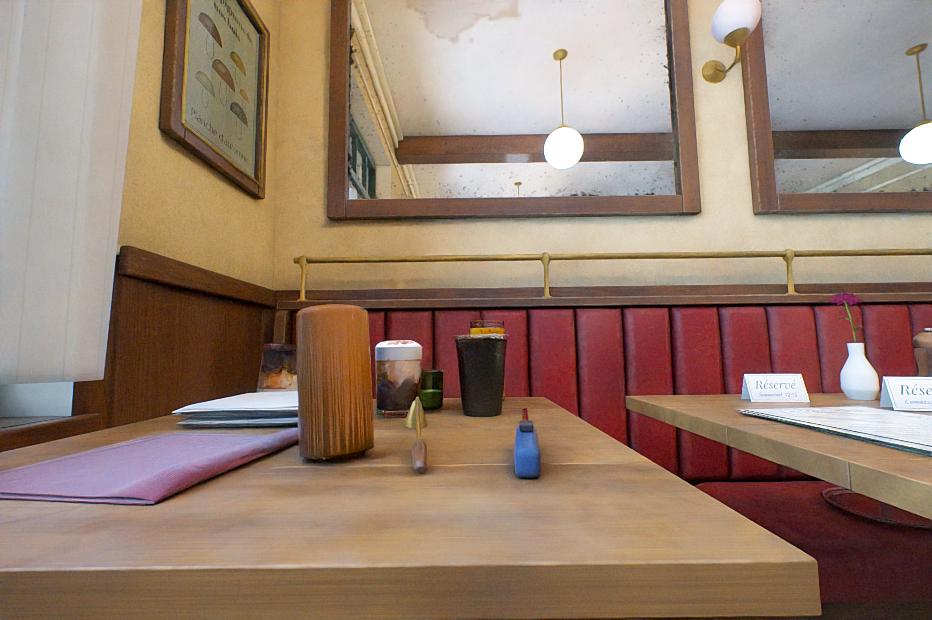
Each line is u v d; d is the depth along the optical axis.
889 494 0.340
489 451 0.426
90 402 0.720
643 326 1.268
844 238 1.418
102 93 0.657
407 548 0.220
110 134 0.664
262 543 0.228
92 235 0.639
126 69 0.691
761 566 0.203
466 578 0.203
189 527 0.250
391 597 0.202
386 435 0.513
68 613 0.202
